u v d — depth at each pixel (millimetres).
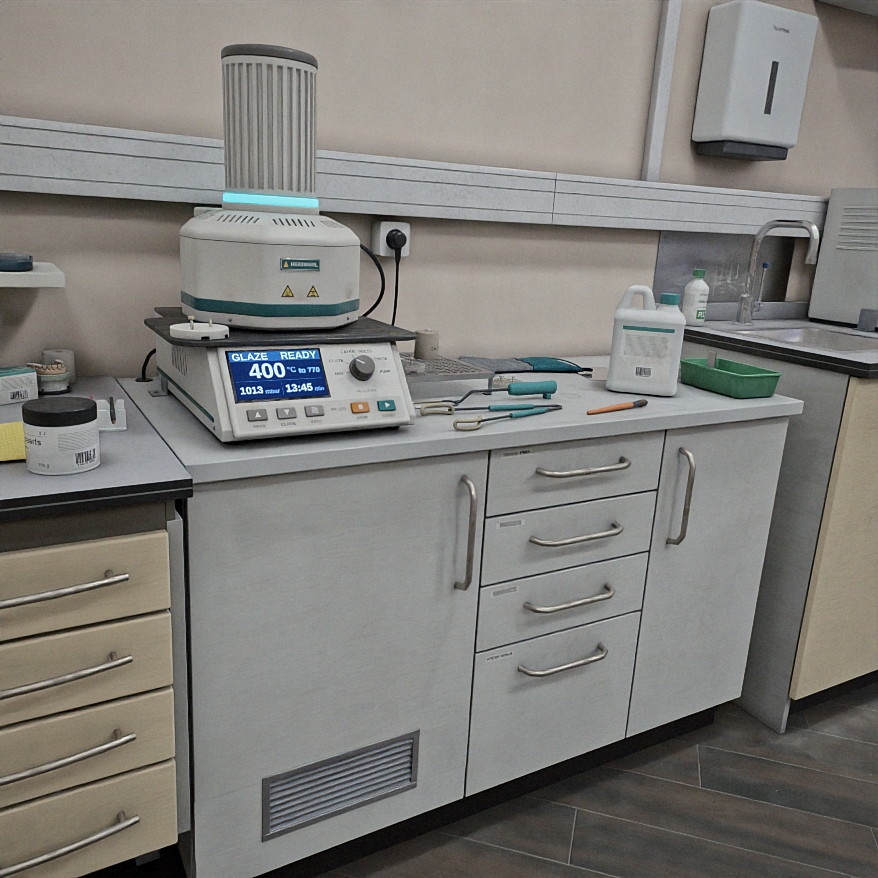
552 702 1528
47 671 953
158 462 1008
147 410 1272
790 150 2240
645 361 1585
